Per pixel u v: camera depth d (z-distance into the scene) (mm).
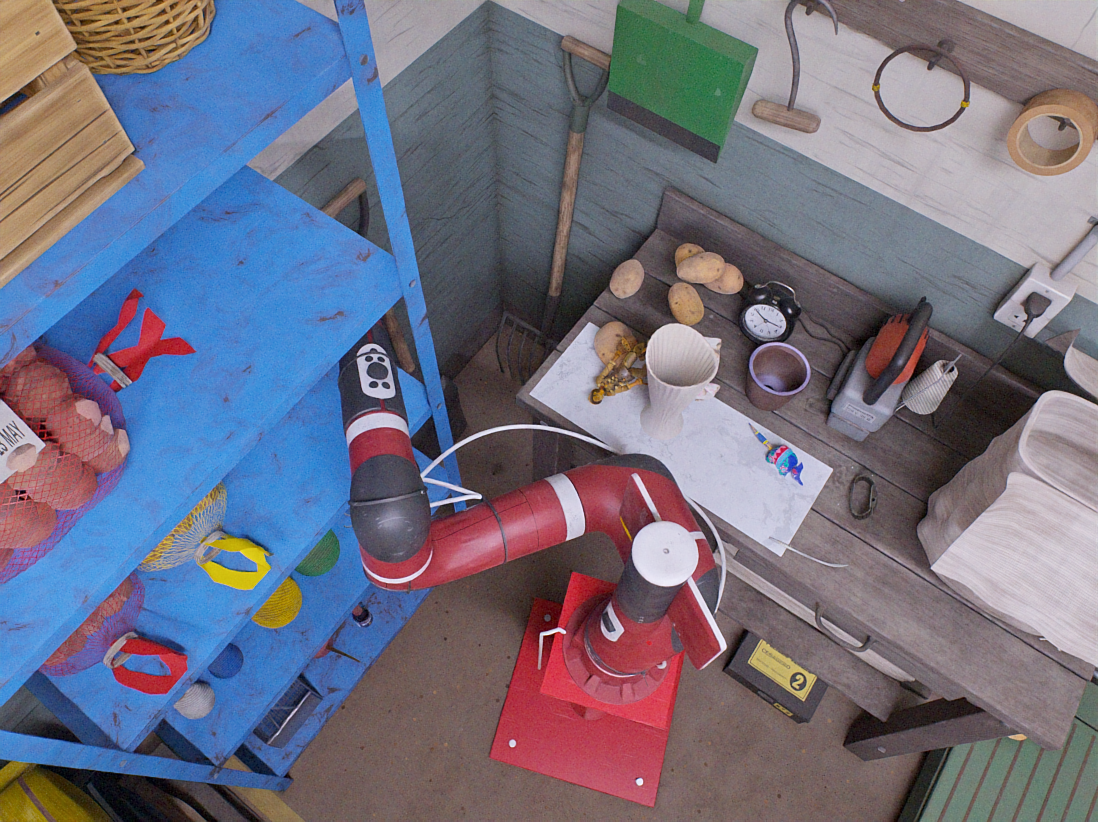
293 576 1717
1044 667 1371
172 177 705
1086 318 1332
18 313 637
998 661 1375
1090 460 1279
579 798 2033
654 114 1446
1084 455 1283
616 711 1459
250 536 1342
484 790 2037
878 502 1507
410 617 2144
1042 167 1106
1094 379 1225
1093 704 2003
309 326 1086
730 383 1621
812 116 1294
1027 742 1954
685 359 1447
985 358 1518
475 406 2545
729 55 1261
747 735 2108
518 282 2428
